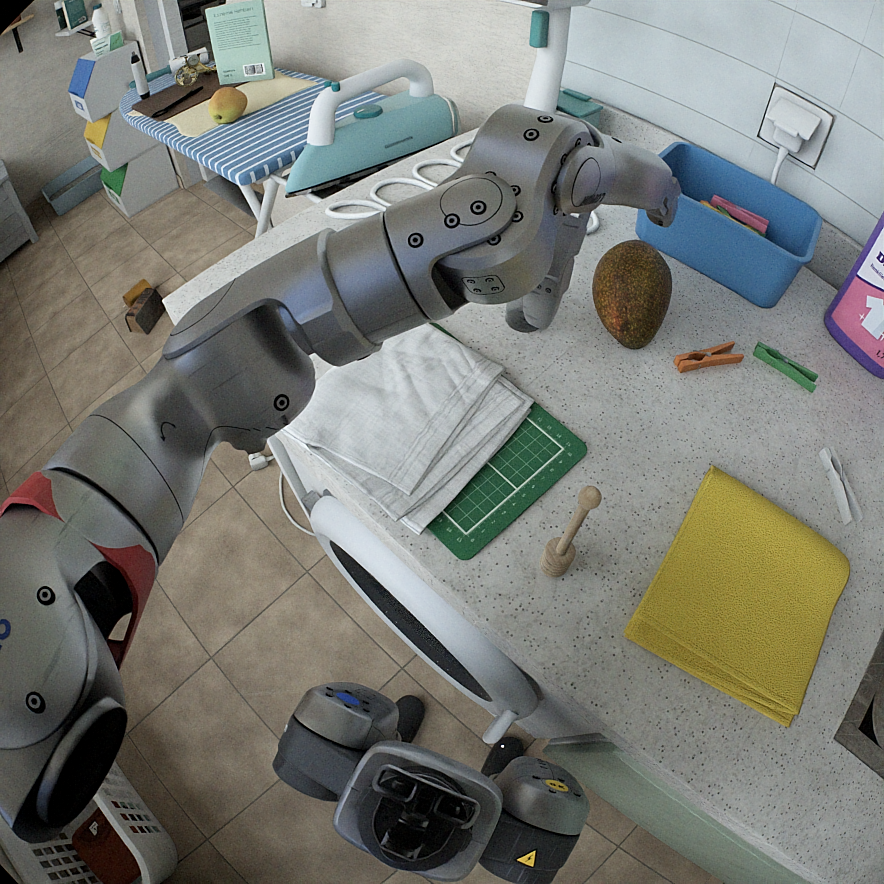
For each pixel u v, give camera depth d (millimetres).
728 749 293
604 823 969
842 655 321
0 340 1706
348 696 524
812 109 443
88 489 160
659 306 428
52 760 103
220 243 1938
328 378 421
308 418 405
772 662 313
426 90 681
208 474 1404
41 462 1405
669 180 299
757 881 558
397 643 1192
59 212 2168
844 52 360
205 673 1126
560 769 545
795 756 285
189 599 1219
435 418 410
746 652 318
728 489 371
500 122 216
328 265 224
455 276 230
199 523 1328
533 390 440
